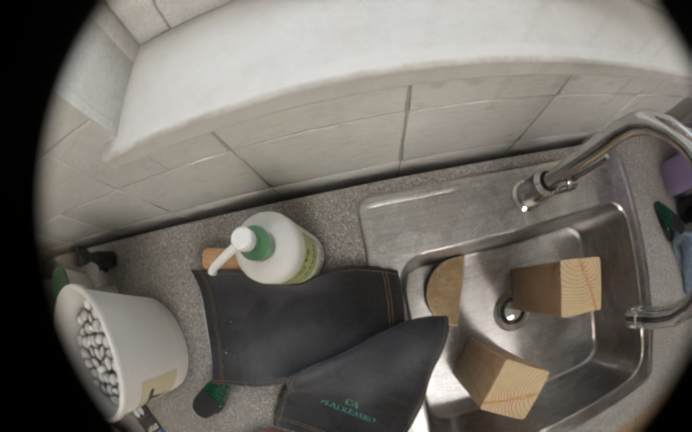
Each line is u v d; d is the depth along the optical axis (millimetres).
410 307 609
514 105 363
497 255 629
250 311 441
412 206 478
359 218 475
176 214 488
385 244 466
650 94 358
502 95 334
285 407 399
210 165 351
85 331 291
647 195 481
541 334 587
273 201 547
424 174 492
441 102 331
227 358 415
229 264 428
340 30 239
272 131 316
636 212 469
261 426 398
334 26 241
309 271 386
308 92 234
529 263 624
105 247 466
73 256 460
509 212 475
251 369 397
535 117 408
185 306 444
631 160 499
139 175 312
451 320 573
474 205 478
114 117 218
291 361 394
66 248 488
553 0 257
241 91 227
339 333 414
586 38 244
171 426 384
